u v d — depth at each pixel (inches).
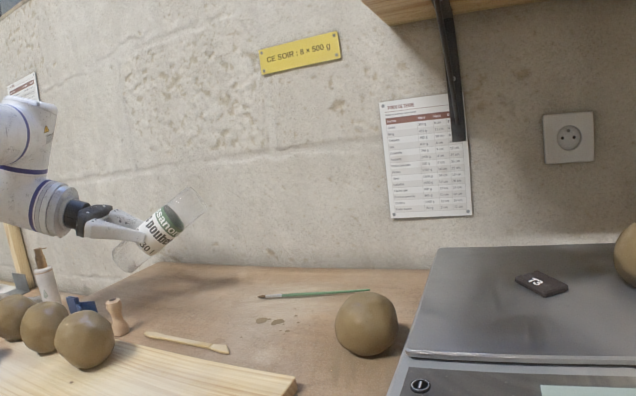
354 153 28.37
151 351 19.48
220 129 32.67
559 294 14.91
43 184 24.20
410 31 24.84
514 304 14.90
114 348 20.06
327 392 15.83
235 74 30.96
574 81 21.49
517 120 23.41
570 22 20.77
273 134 30.69
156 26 33.17
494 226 25.43
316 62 27.77
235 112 31.69
